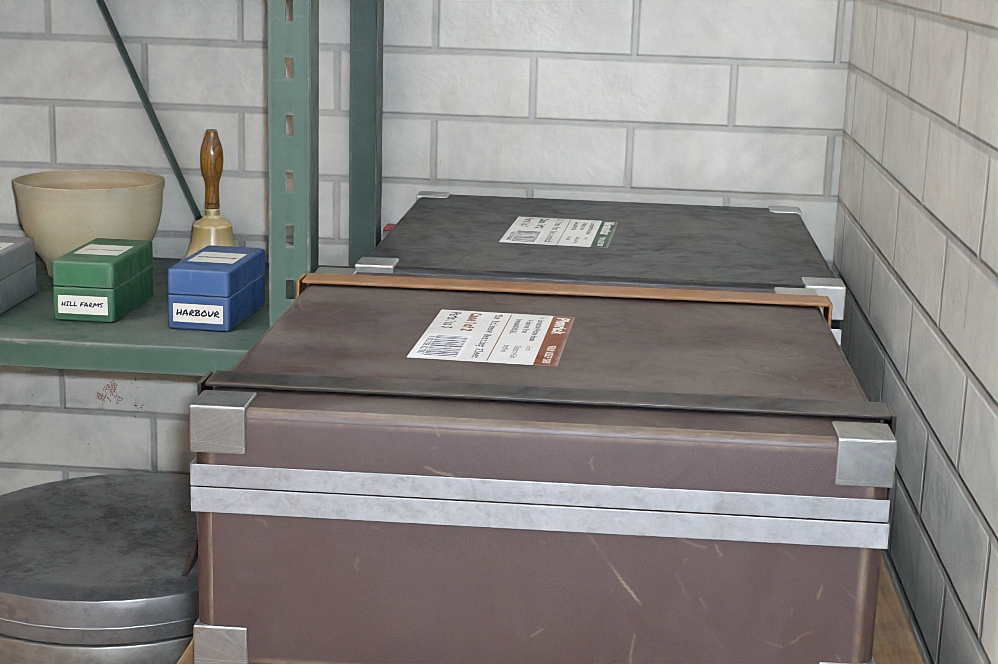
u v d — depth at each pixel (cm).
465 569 99.1
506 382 105.4
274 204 143.8
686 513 97.0
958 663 106.9
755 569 97.7
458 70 181.4
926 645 118.0
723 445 95.9
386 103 183.0
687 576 98.1
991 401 101.1
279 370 106.6
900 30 143.4
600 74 180.2
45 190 167.6
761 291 135.4
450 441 97.1
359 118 182.3
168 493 186.4
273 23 140.0
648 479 96.8
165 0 182.3
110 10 183.1
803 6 176.5
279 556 99.8
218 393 100.3
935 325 120.6
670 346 116.1
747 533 97.0
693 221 168.4
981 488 102.7
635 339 117.8
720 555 97.6
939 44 124.5
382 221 186.3
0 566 163.7
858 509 96.1
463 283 132.7
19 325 154.2
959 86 116.0
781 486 96.3
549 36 179.6
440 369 108.0
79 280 155.4
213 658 101.7
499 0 179.2
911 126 135.2
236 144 185.6
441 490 97.8
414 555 99.1
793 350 116.0
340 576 99.8
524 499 97.6
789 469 96.0
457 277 137.3
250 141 185.4
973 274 108.2
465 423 97.0
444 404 100.0
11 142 187.8
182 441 195.0
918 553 122.8
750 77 178.8
